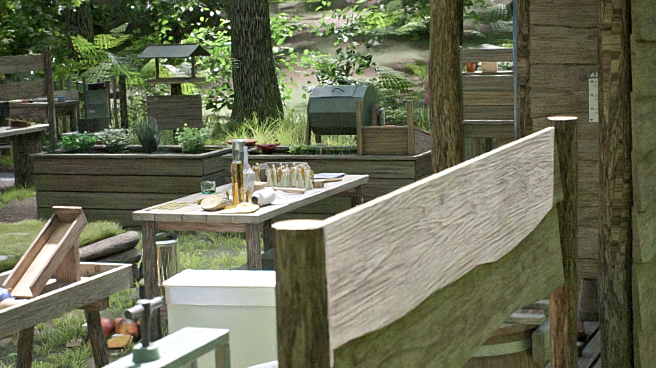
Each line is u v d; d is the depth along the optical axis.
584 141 5.618
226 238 10.548
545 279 3.213
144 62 24.196
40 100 15.878
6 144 16.040
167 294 5.374
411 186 2.324
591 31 5.555
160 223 6.938
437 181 2.442
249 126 17.854
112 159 11.292
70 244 5.558
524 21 5.661
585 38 5.565
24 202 13.099
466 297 2.606
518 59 5.707
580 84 5.597
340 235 1.988
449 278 2.458
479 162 2.707
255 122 18.696
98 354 5.538
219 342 2.364
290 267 1.794
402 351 2.244
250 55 18.850
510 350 3.886
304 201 7.171
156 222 6.945
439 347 2.425
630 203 4.392
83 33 23.464
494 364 3.875
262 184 7.351
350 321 1.992
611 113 4.343
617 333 4.427
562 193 3.371
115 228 8.692
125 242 8.670
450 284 2.519
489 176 2.768
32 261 5.524
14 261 7.690
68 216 5.675
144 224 6.885
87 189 11.416
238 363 5.352
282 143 16.476
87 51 21.310
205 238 10.582
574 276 3.411
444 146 4.562
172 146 11.833
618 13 4.302
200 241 10.436
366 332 2.049
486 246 2.705
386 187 10.442
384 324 2.126
